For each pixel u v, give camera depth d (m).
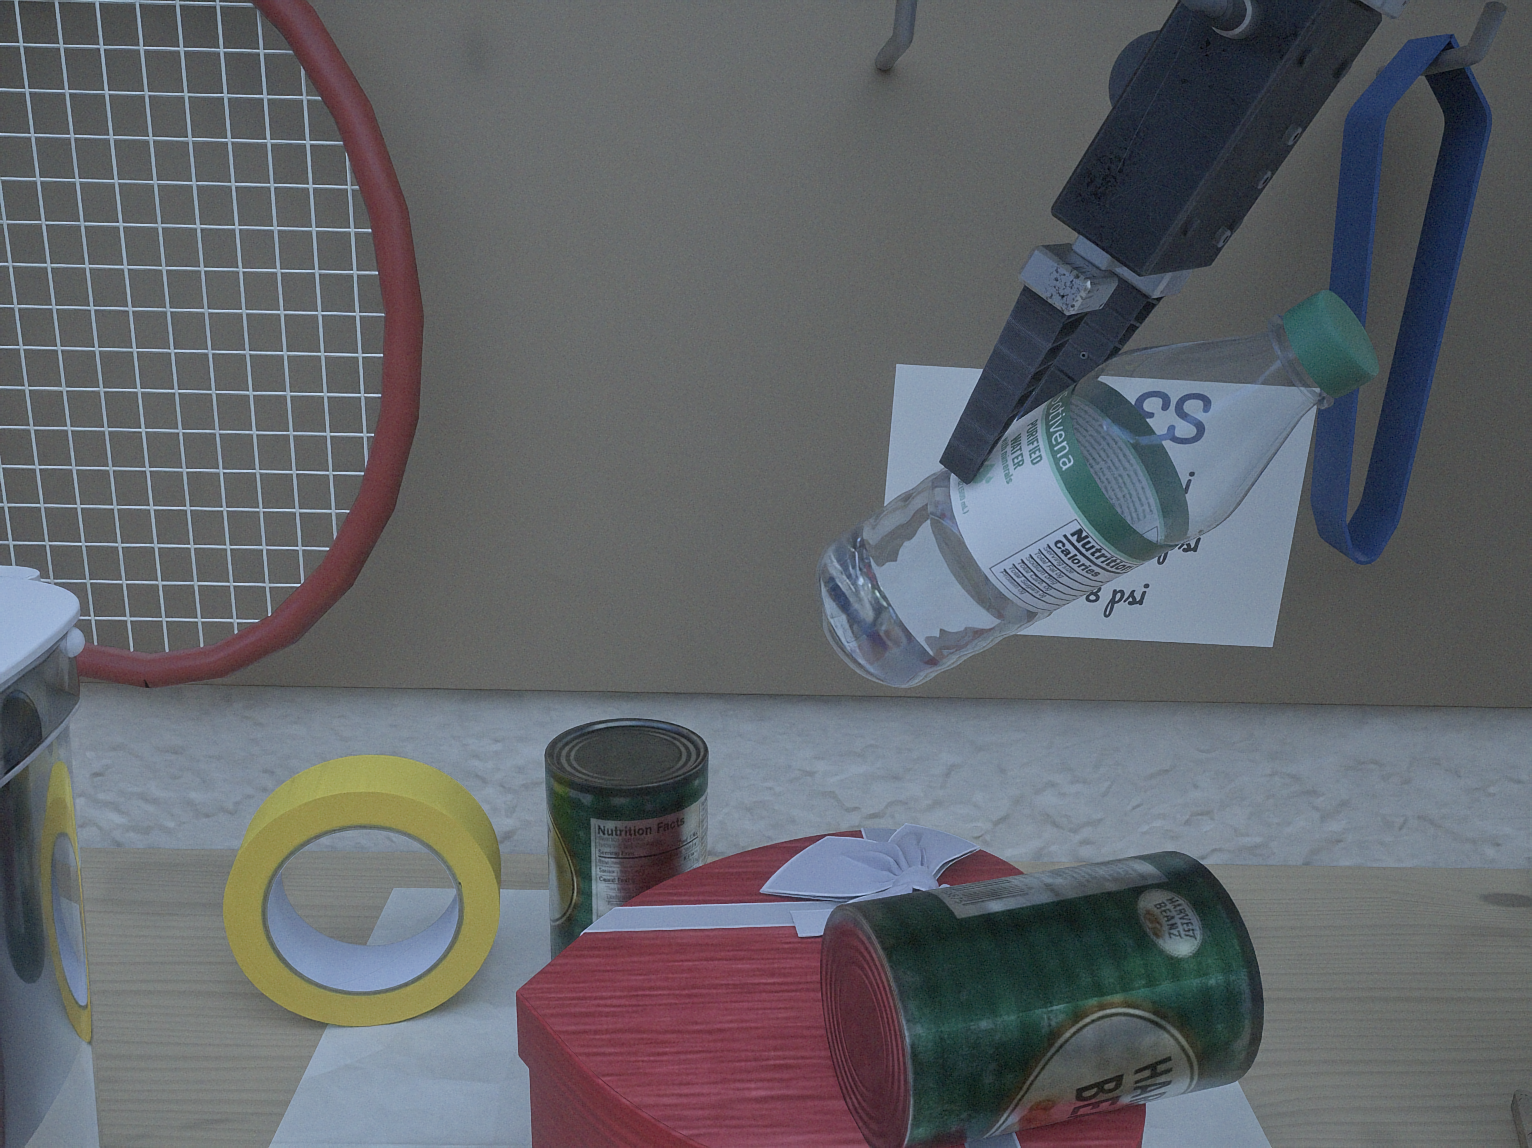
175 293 0.622
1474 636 0.683
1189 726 0.720
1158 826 0.738
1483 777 0.732
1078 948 0.383
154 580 0.665
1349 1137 0.536
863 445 0.648
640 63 0.594
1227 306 0.630
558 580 0.667
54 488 0.650
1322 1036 0.597
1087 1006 0.376
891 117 0.603
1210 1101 0.553
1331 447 0.612
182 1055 0.566
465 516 0.657
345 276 0.621
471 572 0.665
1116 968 0.382
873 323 0.631
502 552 0.662
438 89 0.596
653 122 0.602
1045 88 0.600
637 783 0.567
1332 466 0.612
